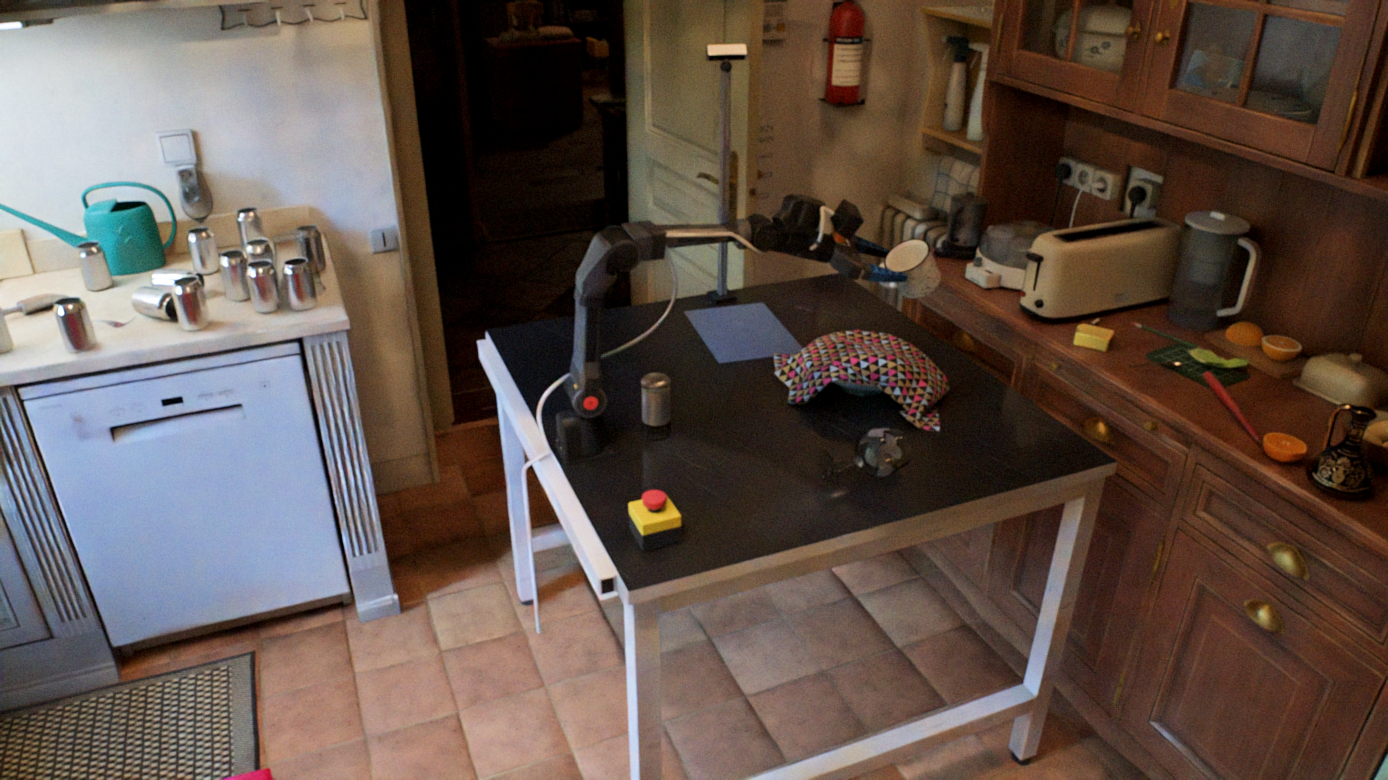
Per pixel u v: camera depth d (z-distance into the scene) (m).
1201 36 2.184
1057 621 2.037
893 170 3.455
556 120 7.485
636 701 1.666
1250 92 2.046
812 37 3.114
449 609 2.727
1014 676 2.495
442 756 2.274
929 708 2.404
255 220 2.605
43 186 2.463
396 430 3.157
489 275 4.906
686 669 2.525
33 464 2.158
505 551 2.958
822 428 1.973
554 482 1.809
